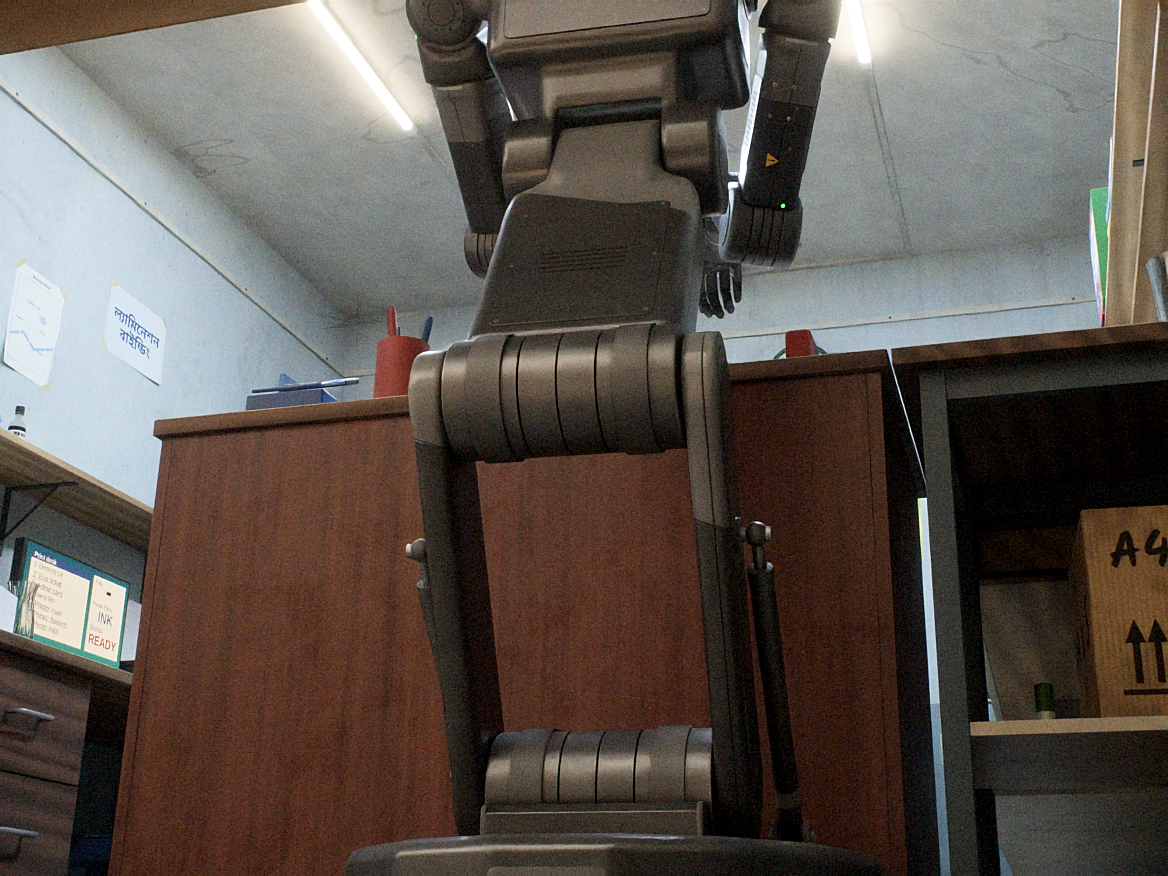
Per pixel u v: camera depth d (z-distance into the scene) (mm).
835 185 4923
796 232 1858
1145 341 1785
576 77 1699
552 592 1892
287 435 2079
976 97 4430
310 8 4064
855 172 4843
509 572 1918
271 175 4905
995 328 5199
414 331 5845
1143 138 2986
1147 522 1832
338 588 1977
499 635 1892
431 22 1847
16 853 2899
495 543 1937
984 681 2282
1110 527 1840
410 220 5181
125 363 4442
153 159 4683
